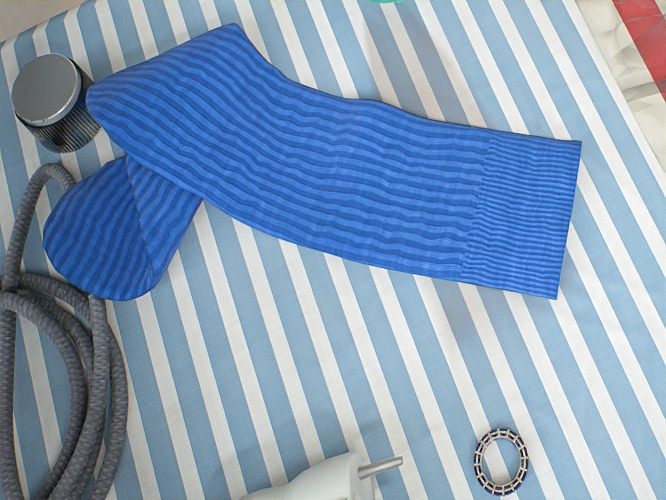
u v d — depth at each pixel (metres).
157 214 0.418
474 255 0.416
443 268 0.414
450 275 0.413
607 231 0.423
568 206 0.423
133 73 0.434
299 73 0.464
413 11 0.475
